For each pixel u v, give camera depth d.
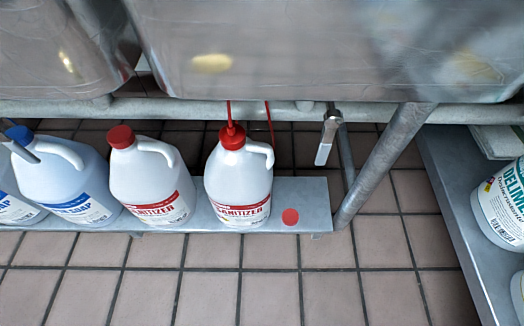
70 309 0.656
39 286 0.684
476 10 0.192
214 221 0.683
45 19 0.204
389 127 0.395
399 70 0.238
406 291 0.684
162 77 0.253
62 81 0.249
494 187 0.487
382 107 0.568
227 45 0.218
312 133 0.971
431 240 0.758
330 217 0.691
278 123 0.995
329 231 0.672
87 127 0.979
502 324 0.433
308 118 0.576
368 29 0.205
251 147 0.486
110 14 0.248
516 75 0.242
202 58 0.228
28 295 0.672
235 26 0.204
